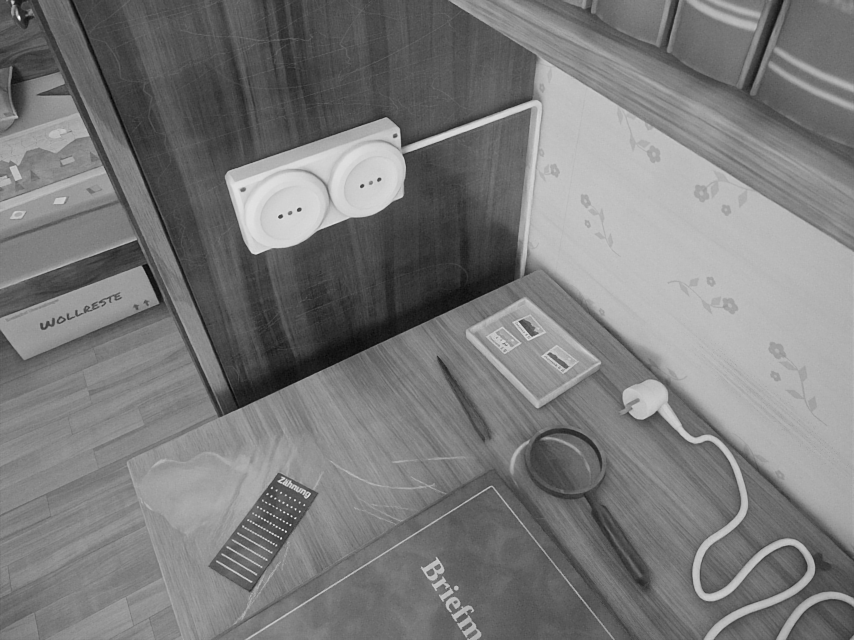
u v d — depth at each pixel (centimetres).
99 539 142.6
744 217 57.5
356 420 71.8
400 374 75.9
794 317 57.1
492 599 55.9
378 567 58.1
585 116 70.4
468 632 54.2
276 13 53.2
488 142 74.7
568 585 56.4
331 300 77.9
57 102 184.2
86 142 167.8
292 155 60.8
